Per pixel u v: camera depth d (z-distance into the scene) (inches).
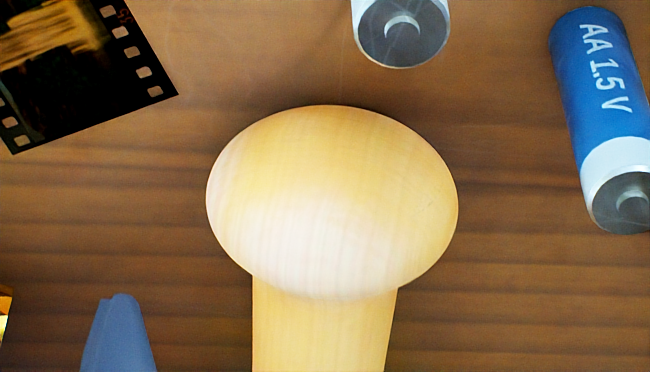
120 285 13.03
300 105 12.00
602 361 13.72
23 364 13.53
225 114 12.03
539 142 12.28
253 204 10.81
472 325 13.42
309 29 11.60
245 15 11.51
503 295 13.22
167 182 12.40
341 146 10.99
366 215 10.70
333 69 11.81
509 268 13.05
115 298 5.37
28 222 12.60
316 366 11.64
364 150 11.00
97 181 12.38
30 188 12.40
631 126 10.36
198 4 11.44
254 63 11.76
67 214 12.56
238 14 11.50
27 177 12.33
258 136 11.22
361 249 10.66
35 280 12.97
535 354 13.64
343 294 10.84
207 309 13.22
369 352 11.73
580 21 11.38
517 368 13.74
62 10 11.41
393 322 13.37
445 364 13.68
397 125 11.47
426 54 9.45
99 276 12.96
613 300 13.29
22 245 12.74
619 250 12.97
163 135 12.13
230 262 12.91
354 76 11.86
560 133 12.23
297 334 11.49
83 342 13.40
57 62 11.68
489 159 12.36
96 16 11.45
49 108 11.92
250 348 13.50
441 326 13.41
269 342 11.72
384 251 10.71
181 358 13.54
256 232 10.76
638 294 13.26
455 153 12.32
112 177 12.36
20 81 11.77
